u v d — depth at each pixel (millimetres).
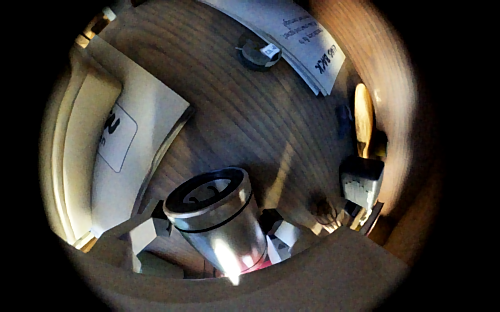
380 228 207
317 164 103
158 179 70
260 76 73
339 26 60
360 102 111
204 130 72
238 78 70
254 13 53
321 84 76
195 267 96
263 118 80
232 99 72
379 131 136
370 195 73
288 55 68
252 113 78
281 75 77
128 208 53
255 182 89
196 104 67
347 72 96
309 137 94
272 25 60
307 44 72
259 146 84
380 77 71
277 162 90
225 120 74
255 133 81
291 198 103
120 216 51
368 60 69
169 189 73
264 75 74
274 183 94
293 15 59
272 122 83
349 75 98
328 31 76
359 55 76
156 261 70
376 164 72
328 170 111
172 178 72
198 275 99
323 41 75
